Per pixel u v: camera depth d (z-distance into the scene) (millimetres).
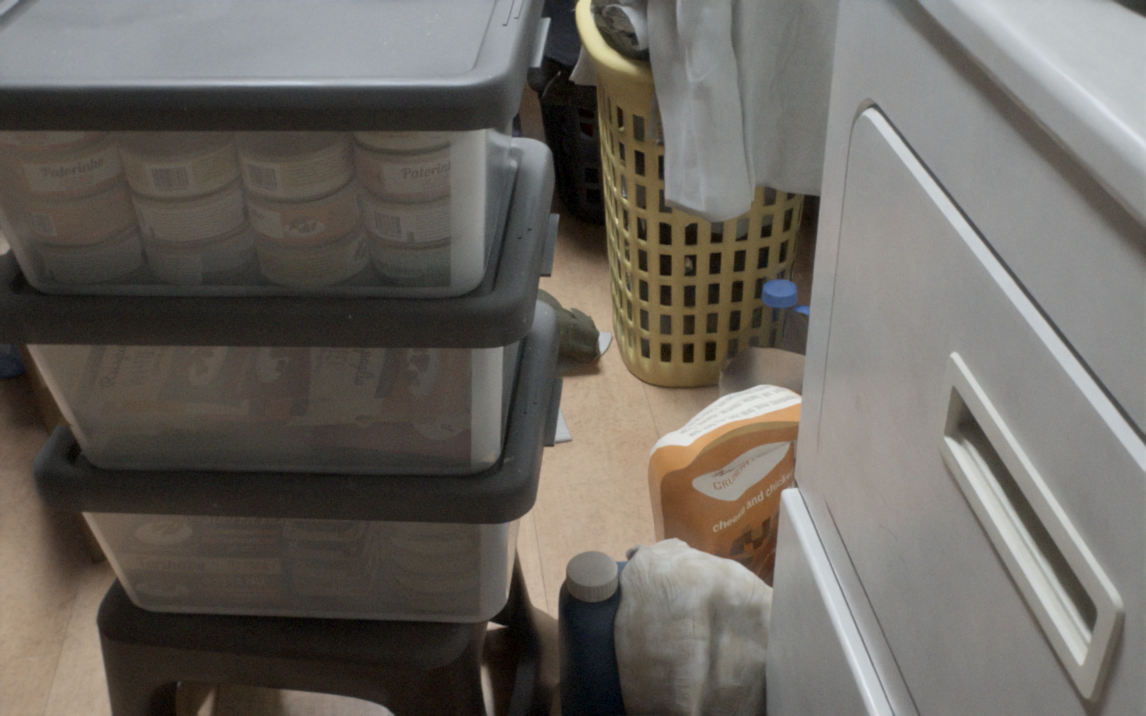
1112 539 563
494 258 995
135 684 1185
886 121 811
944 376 733
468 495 1018
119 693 1200
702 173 1534
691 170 1570
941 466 760
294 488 1029
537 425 1088
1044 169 599
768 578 1592
